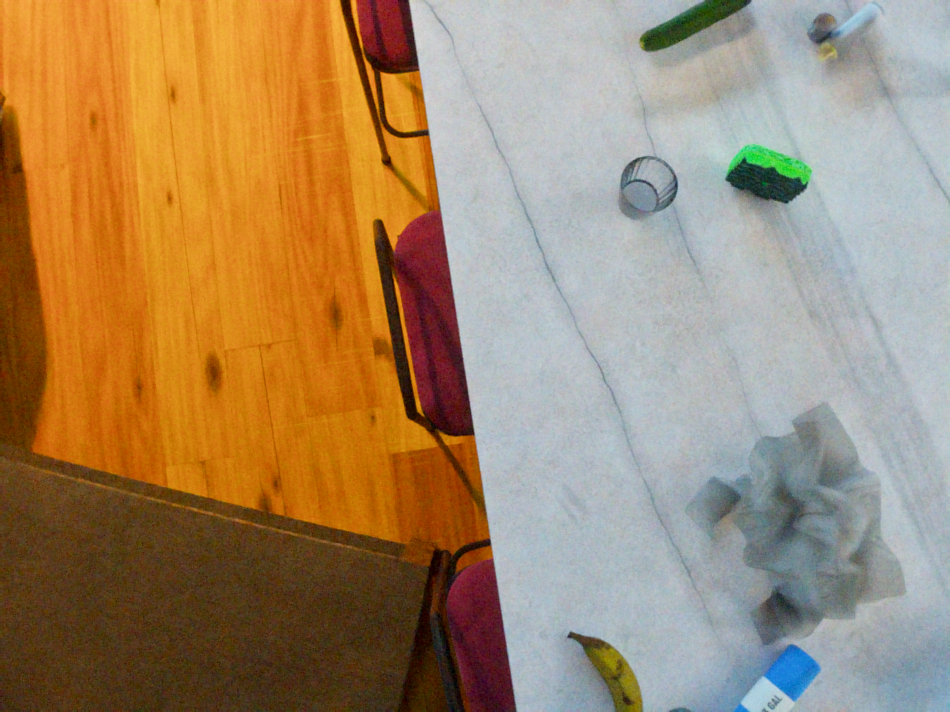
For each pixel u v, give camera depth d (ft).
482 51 4.224
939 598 3.918
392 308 4.211
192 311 6.917
